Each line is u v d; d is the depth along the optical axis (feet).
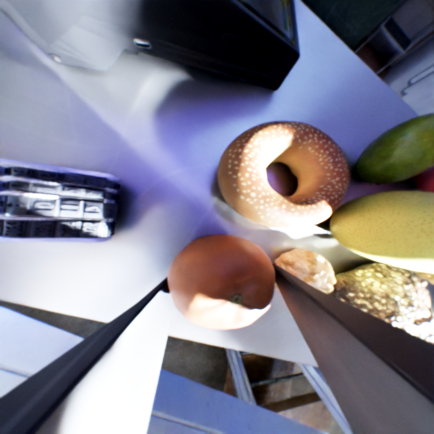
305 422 2.331
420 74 1.872
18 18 0.192
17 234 0.182
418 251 0.225
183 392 0.488
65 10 0.188
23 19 0.193
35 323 0.416
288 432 0.589
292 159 0.305
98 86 0.273
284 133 0.248
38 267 0.261
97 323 2.855
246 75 0.304
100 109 0.275
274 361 3.232
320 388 1.131
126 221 0.292
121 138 0.285
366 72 0.426
